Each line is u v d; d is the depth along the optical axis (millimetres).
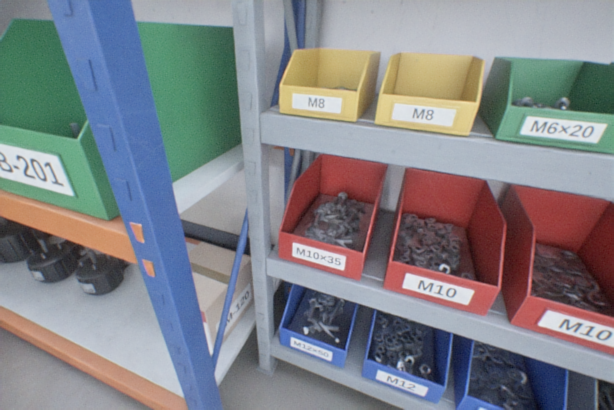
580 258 533
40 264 758
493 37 488
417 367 610
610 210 486
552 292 449
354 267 474
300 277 521
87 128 287
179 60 380
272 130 401
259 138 413
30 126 413
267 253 535
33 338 669
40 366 721
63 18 204
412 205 624
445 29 506
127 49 224
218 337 506
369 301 487
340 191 674
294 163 614
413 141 340
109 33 209
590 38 447
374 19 537
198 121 439
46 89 422
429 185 591
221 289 606
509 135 309
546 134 295
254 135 413
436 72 433
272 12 595
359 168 630
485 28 486
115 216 337
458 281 416
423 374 579
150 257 311
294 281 532
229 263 675
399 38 536
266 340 656
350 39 566
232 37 477
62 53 432
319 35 552
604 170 287
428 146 337
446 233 571
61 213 345
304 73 440
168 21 688
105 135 242
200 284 617
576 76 379
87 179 306
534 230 413
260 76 380
